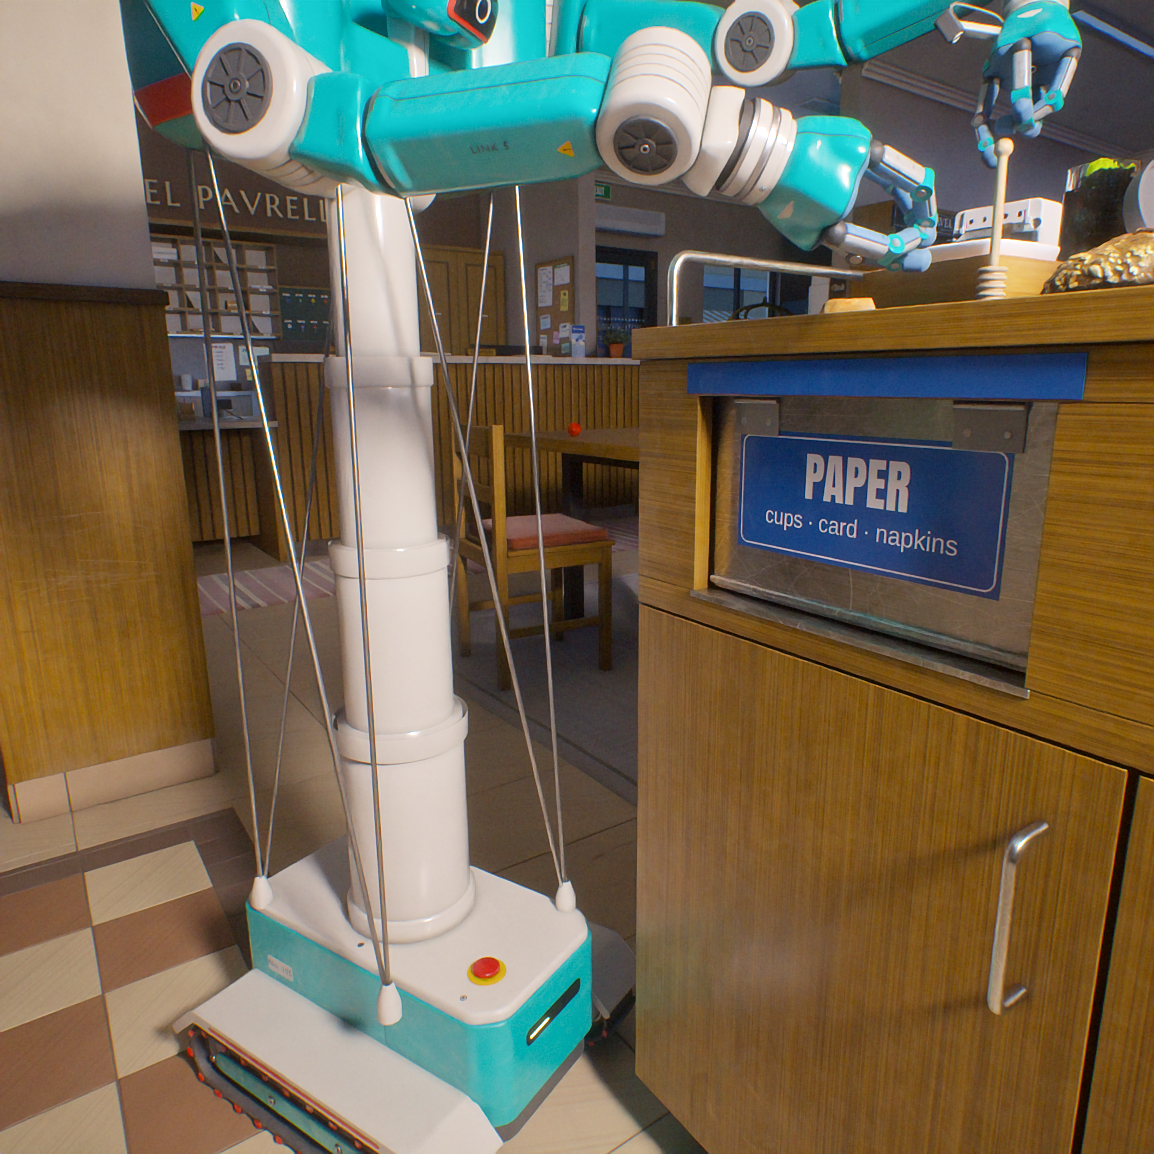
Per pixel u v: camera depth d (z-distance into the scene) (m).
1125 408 0.477
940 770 0.611
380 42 0.810
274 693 2.559
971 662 0.600
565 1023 1.049
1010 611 0.574
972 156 5.971
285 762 2.092
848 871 0.698
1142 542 0.480
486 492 2.498
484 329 6.938
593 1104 1.097
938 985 0.639
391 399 0.926
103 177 1.682
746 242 9.063
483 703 2.463
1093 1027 0.552
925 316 0.565
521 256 1.009
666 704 0.874
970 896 0.605
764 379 0.699
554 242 6.317
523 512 5.286
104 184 1.685
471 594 3.743
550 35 1.050
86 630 1.803
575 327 5.354
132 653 1.865
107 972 1.348
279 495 0.851
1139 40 4.769
